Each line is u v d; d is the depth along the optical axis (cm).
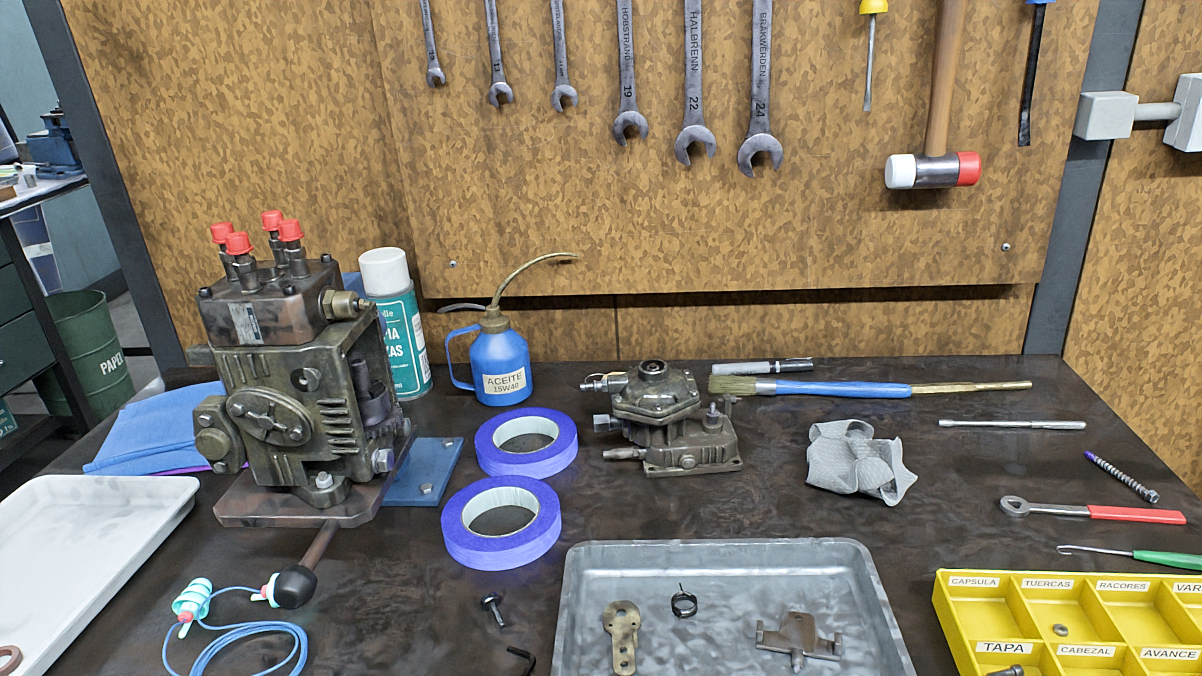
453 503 77.5
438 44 87.5
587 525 76.7
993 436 85.8
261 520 65.0
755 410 94.0
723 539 69.2
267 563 74.8
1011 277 93.8
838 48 83.9
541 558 72.9
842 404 94.0
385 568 73.0
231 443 62.7
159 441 92.7
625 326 105.9
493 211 96.1
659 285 98.6
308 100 95.6
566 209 95.1
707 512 77.3
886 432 87.9
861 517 75.1
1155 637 59.7
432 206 96.5
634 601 67.0
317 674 62.3
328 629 66.6
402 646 64.3
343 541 77.0
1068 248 95.4
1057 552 69.1
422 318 108.3
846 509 76.3
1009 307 99.6
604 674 60.3
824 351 104.9
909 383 97.4
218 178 101.4
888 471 74.1
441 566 72.8
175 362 115.6
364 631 66.1
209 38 93.3
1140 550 68.6
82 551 77.8
